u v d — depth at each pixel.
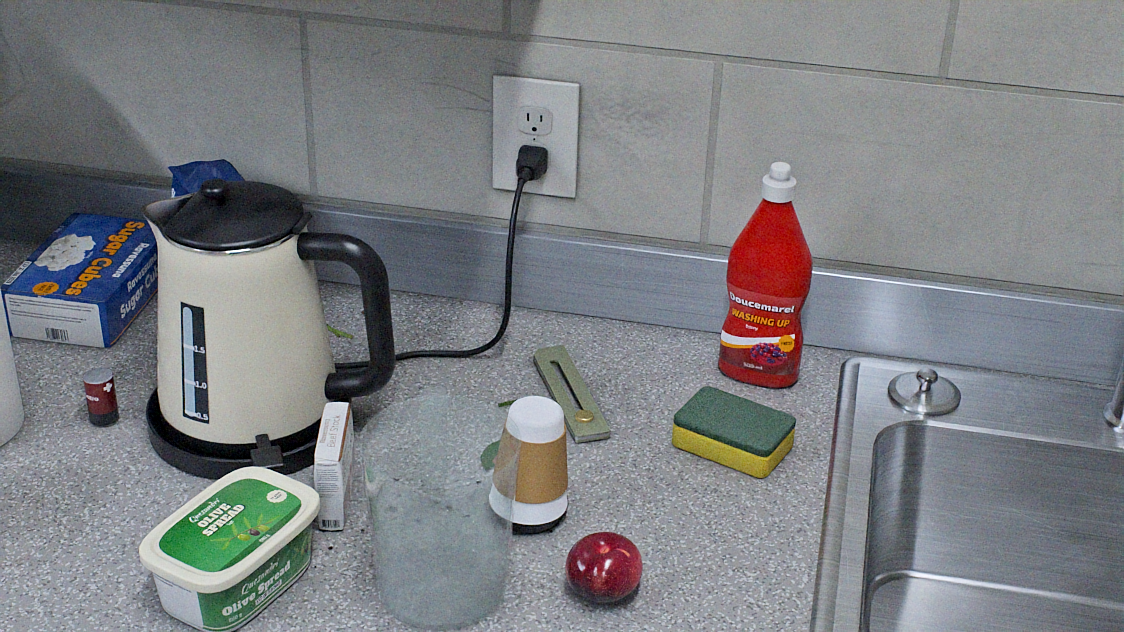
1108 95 1.386
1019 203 1.456
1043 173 1.436
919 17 1.386
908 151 1.452
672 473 1.380
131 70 1.580
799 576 1.267
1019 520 1.481
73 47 1.580
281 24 1.519
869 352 1.555
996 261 1.491
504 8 1.462
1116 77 1.377
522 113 1.506
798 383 1.507
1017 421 1.459
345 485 1.294
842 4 1.394
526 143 1.522
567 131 1.508
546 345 1.553
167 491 1.338
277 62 1.541
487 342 1.554
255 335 1.304
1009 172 1.442
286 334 1.320
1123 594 1.494
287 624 1.203
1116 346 1.496
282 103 1.563
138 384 1.475
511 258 1.472
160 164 1.631
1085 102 1.394
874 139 1.453
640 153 1.510
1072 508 1.464
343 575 1.253
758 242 1.429
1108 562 1.482
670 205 1.532
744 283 1.449
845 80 1.429
